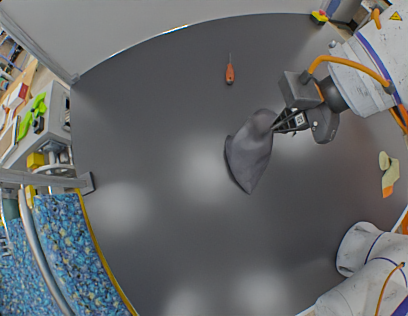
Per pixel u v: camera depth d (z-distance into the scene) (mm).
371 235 268
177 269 352
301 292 321
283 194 383
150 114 432
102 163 409
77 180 349
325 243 350
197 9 444
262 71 454
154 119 429
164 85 450
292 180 389
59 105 503
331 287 314
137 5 340
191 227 374
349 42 101
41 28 206
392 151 393
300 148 405
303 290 322
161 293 336
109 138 423
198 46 480
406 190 355
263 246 359
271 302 321
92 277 409
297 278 334
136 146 415
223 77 450
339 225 357
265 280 339
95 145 420
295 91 150
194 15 469
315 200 376
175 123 425
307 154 401
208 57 468
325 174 389
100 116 438
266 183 390
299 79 155
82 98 457
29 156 439
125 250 362
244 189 389
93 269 437
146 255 360
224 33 493
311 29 513
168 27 485
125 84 457
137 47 492
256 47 477
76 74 454
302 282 329
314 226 362
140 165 405
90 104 449
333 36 511
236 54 469
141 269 351
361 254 256
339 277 319
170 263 356
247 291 334
